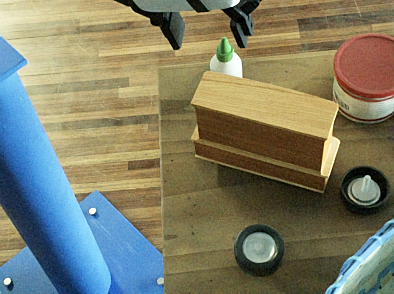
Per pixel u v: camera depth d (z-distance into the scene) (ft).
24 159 3.939
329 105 2.729
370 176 3.058
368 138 3.169
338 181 3.069
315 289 2.829
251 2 2.110
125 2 2.232
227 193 3.082
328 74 3.368
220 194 3.082
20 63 3.439
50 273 5.226
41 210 4.391
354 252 2.896
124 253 6.017
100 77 7.072
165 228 3.019
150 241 6.099
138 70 7.080
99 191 6.396
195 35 7.254
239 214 3.025
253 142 2.865
